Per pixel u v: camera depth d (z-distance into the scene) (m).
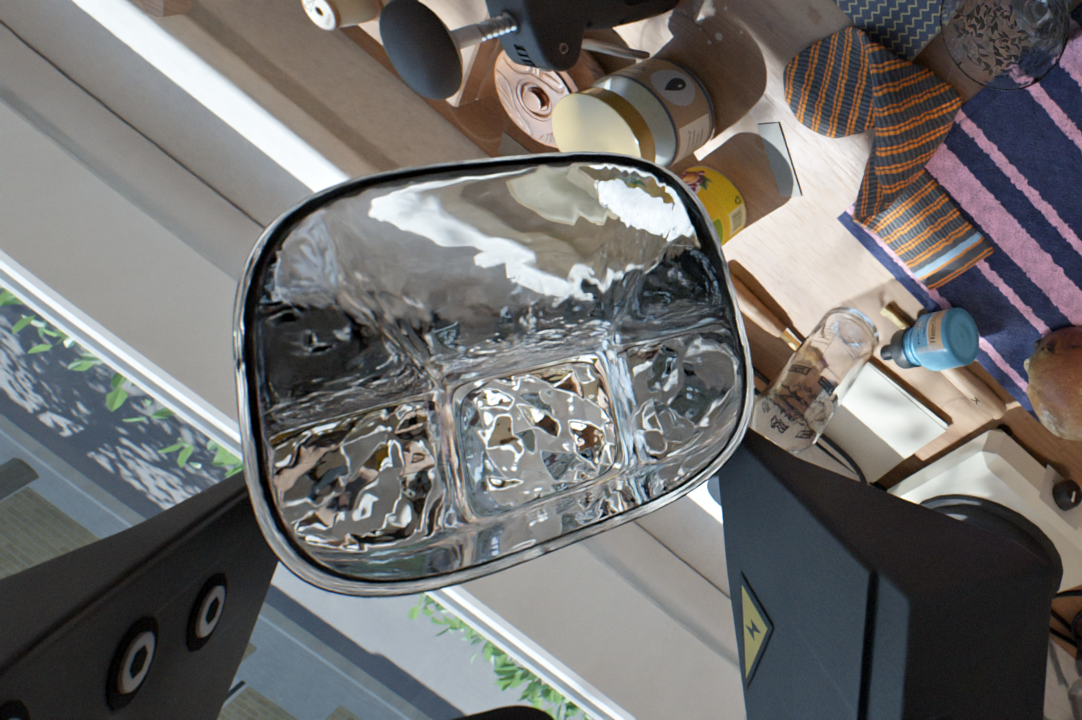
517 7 0.423
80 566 0.070
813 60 0.527
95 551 0.073
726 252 0.664
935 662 0.076
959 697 0.077
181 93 0.603
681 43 0.564
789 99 0.553
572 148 0.523
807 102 0.548
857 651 0.081
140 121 0.644
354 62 0.685
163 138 0.646
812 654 0.092
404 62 0.372
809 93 0.542
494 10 0.429
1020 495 0.613
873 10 0.475
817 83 0.538
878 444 0.718
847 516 0.095
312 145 0.591
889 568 0.081
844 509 0.097
